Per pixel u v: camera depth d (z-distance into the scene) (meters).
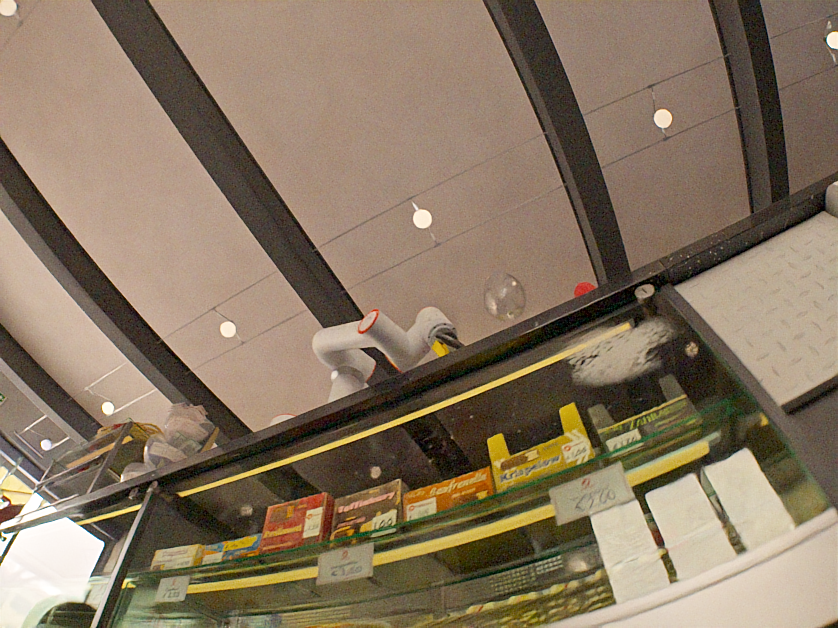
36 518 1.127
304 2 2.393
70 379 4.189
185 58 1.884
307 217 3.231
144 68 1.721
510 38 1.767
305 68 2.636
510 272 3.489
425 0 2.400
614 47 2.511
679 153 2.897
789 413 0.405
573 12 2.402
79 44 2.401
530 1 1.602
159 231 3.261
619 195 3.109
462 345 1.014
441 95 2.747
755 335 0.484
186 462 0.909
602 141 2.886
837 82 2.414
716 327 0.532
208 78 2.637
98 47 2.433
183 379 2.933
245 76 2.646
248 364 4.016
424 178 3.072
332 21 2.469
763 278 0.539
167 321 3.748
